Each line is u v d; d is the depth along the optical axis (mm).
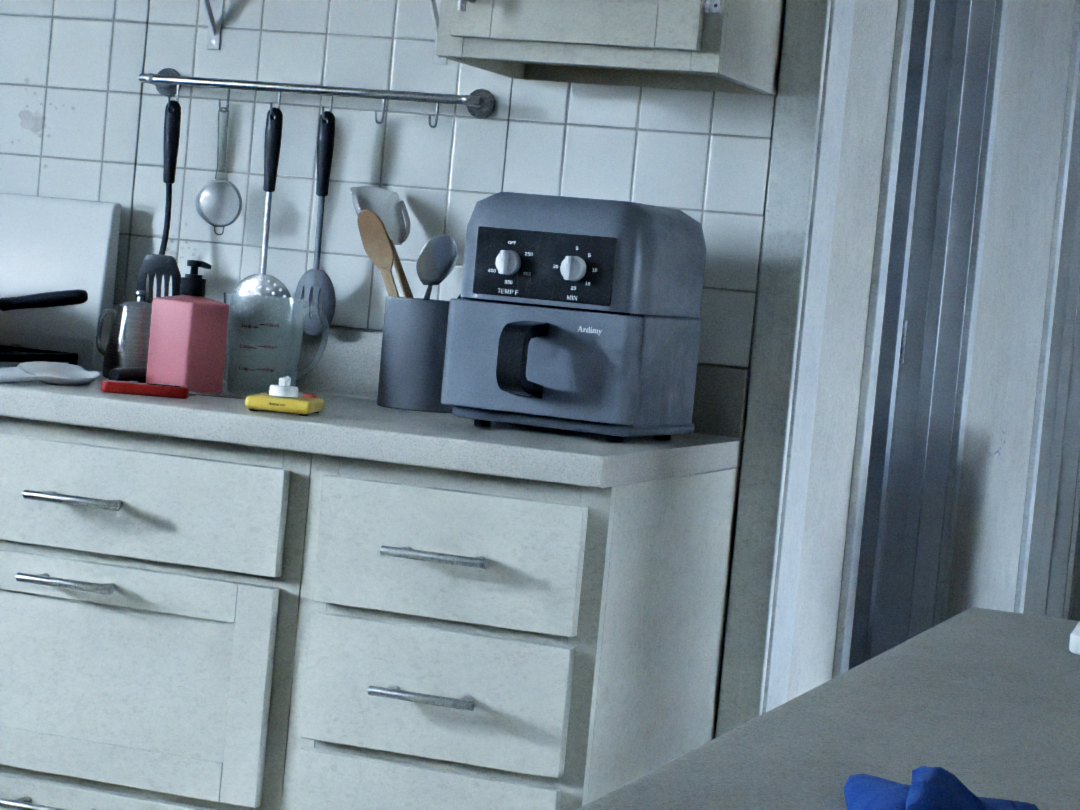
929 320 5366
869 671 1450
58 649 3317
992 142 5372
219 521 3227
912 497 5384
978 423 5659
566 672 3075
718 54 3314
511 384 3245
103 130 3954
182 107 3908
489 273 3331
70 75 3972
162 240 3855
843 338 4328
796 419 3612
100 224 3900
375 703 3159
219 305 3552
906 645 1577
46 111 3987
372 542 3157
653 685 3327
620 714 3203
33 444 3315
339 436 3142
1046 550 7298
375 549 3156
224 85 3816
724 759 1135
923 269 5381
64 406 3270
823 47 3564
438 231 3771
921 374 5374
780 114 3586
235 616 3223
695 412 3630
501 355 3243
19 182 4005
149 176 3929
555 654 3079
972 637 1646
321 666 3183
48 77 3985
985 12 5328
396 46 3788
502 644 3102
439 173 3769
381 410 3544
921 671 1469
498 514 3101
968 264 5349
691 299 3416
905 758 1180
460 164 3757
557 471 3048
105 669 3294
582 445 3192
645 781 1068
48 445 3307
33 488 3316
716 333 3631
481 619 3111
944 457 5372
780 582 3623
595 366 3268
